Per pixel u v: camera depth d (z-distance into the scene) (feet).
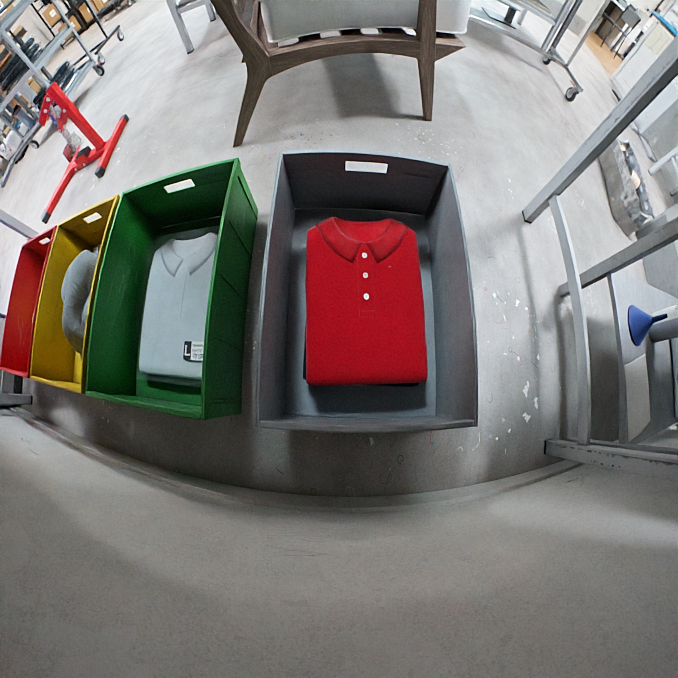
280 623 0.676
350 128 2.507
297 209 2.305
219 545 1.138
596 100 3.088
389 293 1.909
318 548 1.268
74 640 0.255
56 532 0.612
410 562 1.090
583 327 1.584
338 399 2.075
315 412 2.063
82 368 1.432
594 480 1.336
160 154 2.549
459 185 2.399
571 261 1.688
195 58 2.946
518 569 0.796
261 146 2.483
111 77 3.193
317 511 1.775
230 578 0.887
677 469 0.522
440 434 2.064
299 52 1.597
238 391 2.018
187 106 2.685
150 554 0.852
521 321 2.191
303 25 1.424
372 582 0.957
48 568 0.411
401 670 0.465
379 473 2.028
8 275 2.448
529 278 2.255
